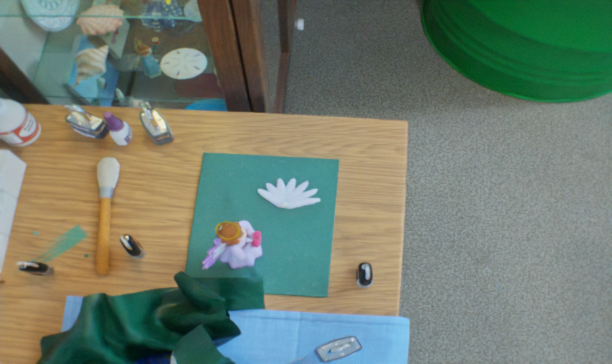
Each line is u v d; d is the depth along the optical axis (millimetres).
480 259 1554
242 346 751
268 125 850
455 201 1605
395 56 1748
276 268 781
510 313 1508
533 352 1474
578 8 1262
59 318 762
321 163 827
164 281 779
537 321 1500
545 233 1576
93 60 977
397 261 787
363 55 1749
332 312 766
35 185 822
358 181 823
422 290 1529
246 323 760
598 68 1504
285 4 1130
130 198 815
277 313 764
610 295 1520
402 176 825
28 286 776
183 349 671
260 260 784
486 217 1591
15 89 907
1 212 771
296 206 803
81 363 727
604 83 1615
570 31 1350
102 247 779
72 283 777
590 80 1575
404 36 1771
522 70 1565
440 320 1503
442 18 1618
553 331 1491
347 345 673
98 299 721
